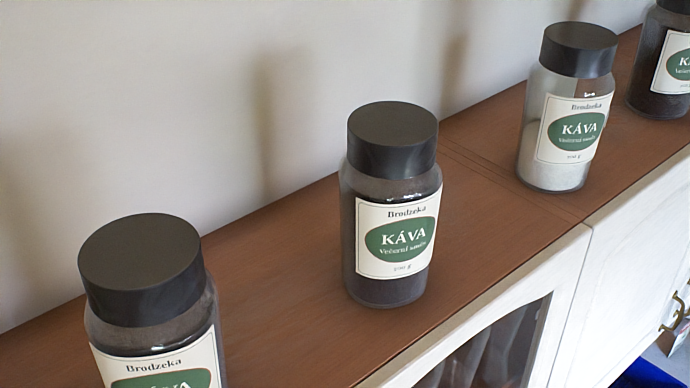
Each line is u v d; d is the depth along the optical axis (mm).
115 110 667
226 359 672
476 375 1015
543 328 915
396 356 684
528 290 793
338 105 884
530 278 779
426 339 698
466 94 1076
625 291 1090
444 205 881
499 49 1080
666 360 2057
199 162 770
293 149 865
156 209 760
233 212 844
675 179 988
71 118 640
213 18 695
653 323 1347
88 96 641
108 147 681
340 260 793
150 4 641
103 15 615
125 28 635
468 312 730
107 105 659
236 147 798
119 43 638
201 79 719
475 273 777
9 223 647
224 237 825
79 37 609
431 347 690
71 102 632
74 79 624
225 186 815
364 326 709
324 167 923
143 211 749
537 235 833
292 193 900
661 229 1064
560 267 830
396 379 662
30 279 691
